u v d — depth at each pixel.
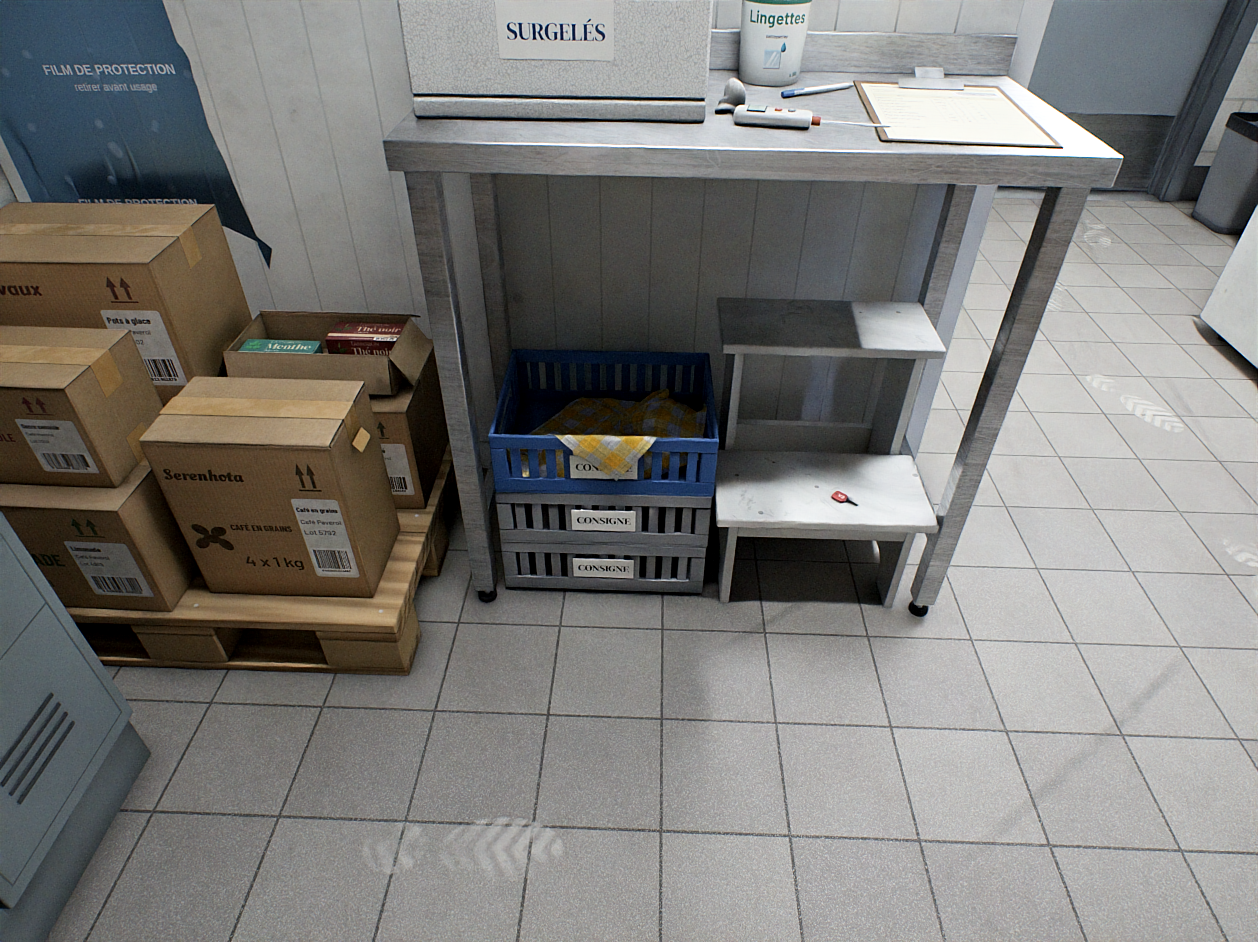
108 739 1.173
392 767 1.297
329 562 1.339
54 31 1.355
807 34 1.290
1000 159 0.990
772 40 1.197
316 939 1.093
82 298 1.300
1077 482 1.901
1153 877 1.173
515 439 1.359
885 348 1.400
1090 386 2.240
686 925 1.113
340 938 1.095
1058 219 1.055
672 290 1.622
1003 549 1.716
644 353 1.582
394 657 1.403
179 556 1.377
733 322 1.468
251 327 1.517
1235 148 3.025
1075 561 1.690
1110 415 2.127
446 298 1.158
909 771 1.302
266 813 1.233
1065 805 1.259
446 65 1.032
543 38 1.010
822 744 1.339
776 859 1.187
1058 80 3.224
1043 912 1.132
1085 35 3.120
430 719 1.368
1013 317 1.154
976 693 1.424
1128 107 3.280
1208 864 1.189
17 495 1.238
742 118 1.060
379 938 1.095
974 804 1.259
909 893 1.151
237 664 1.432
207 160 1.485
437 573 1.626
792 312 1.502
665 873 1.169
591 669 1.455
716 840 1.208
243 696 1.400
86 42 1.365
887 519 1.417
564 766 1.302
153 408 1.332
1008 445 2.015
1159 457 1.983
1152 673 1.463
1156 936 1.109
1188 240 3.085
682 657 1.479
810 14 1.303
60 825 1.081
